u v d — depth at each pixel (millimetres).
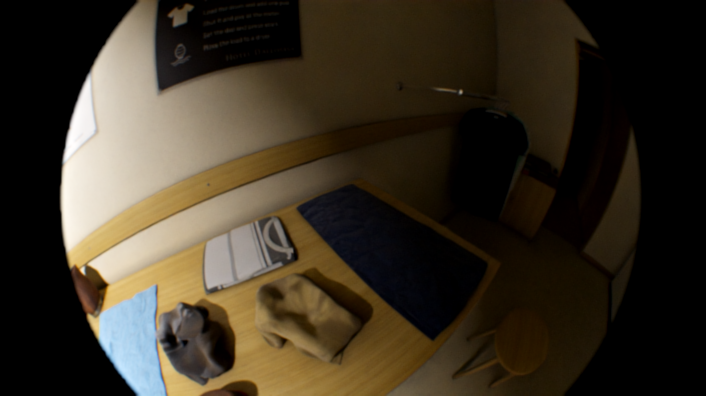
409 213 578
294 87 499
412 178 1057
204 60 307
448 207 1622
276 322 250
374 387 203
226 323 289
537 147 1243
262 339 273
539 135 1181
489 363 442
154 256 398
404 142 889
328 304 293
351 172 776
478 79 1107
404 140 883
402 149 901
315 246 485
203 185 445
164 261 405
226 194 513
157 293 304
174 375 146
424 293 340
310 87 527
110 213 251
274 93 474
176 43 228
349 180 788
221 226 539
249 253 437
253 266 402
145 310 244
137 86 211
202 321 238
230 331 276
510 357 365
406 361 237
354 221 546
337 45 501
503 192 931
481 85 1171
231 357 228
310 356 252
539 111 1087
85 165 143
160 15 141
